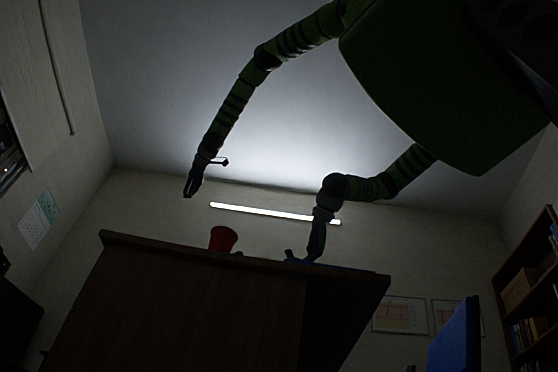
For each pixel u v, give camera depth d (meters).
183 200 3.110
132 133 3.091
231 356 0.650
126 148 3.226
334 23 0.885
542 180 2.381
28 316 1.932
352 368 2.028
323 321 0.943
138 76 2.678
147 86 2.734
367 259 2.710
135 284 0.760
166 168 3.322
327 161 2.985
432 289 2.497
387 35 0.647
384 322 2.279
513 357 1.955
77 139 2.690
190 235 2.807
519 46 0.398
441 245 2.842
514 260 2.333
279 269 0.801
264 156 3.053
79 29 2.376
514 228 2.736
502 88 0.665
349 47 0.680
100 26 2.396
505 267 2.401
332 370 1.206
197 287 0.769
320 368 1.205
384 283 0.783
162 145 3.137
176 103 2.812
